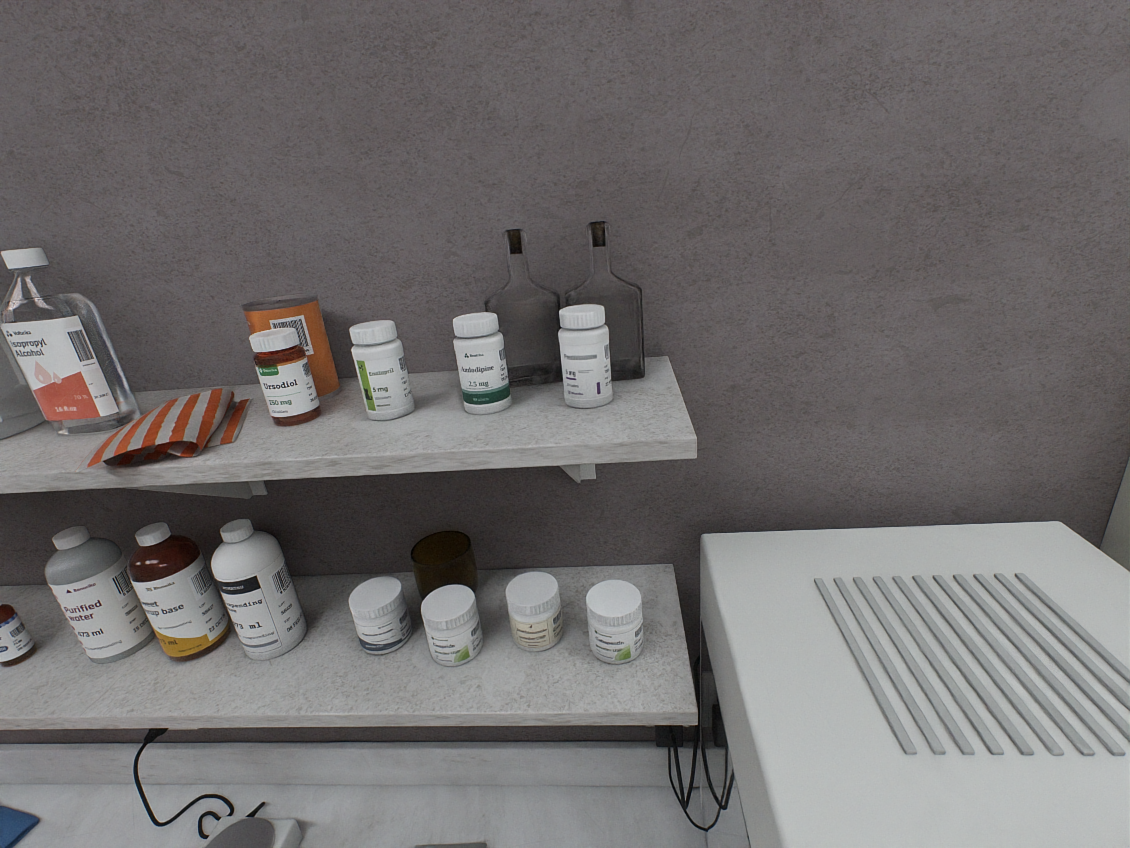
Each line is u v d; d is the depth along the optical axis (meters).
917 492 0.708
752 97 0.555
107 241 0.656
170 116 0.599
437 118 0.582
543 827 0.885
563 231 0.616
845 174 0.576
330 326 0.677
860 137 0.562
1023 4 0.513
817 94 0.550
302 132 0.596
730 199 0.592
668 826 0.869
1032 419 0.661
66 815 0.978
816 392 0.667
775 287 0.623
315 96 0.582
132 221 0.645
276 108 0.589
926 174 0.571
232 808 0.955
